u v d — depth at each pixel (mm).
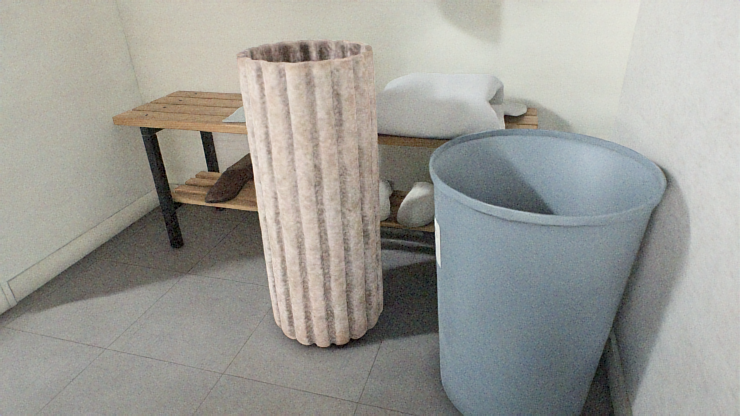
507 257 752
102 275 1498
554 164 1018
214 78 1657
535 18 1303
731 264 596
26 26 1346
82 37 1518
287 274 1114
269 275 1164
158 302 1372
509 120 1293
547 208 1060
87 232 1598
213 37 1589
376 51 1461
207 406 1049
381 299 1249
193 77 1678
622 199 914
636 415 898
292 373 1124
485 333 853
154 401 1066
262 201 1070
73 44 1491
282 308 1164
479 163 1025
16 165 1359
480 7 1328
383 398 1054
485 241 762
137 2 1607
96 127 1603
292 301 1129
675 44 906
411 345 1192
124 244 1657
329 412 1026
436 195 855
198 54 1632
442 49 1406
